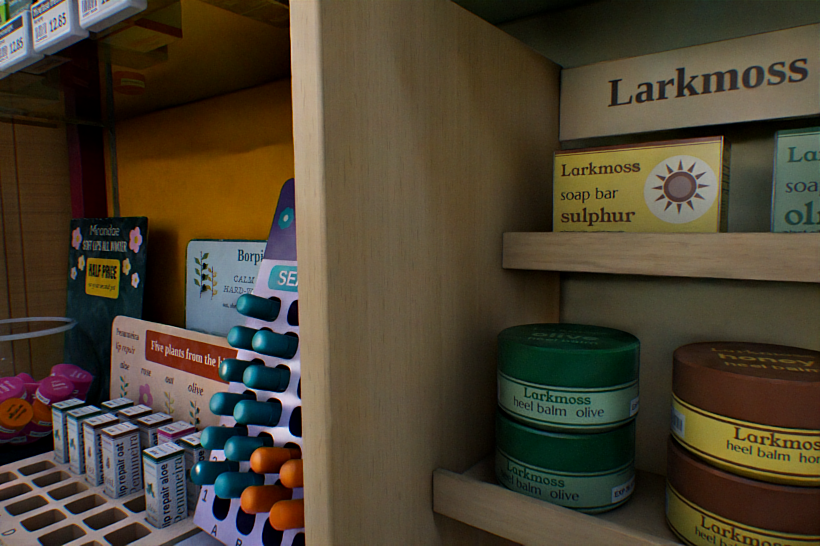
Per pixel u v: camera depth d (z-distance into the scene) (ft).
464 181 0.953
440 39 0.875
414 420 0.867
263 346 1.387
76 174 2.927
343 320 0.726
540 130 1.195
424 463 0.895
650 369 1.346
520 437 0.861
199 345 1.875
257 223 2.228
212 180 2.394
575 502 0.828
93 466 1.844
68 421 1.953
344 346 0.730
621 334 0.918
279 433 1.409
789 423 0.646
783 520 0.658
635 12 1.303
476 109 0.975
